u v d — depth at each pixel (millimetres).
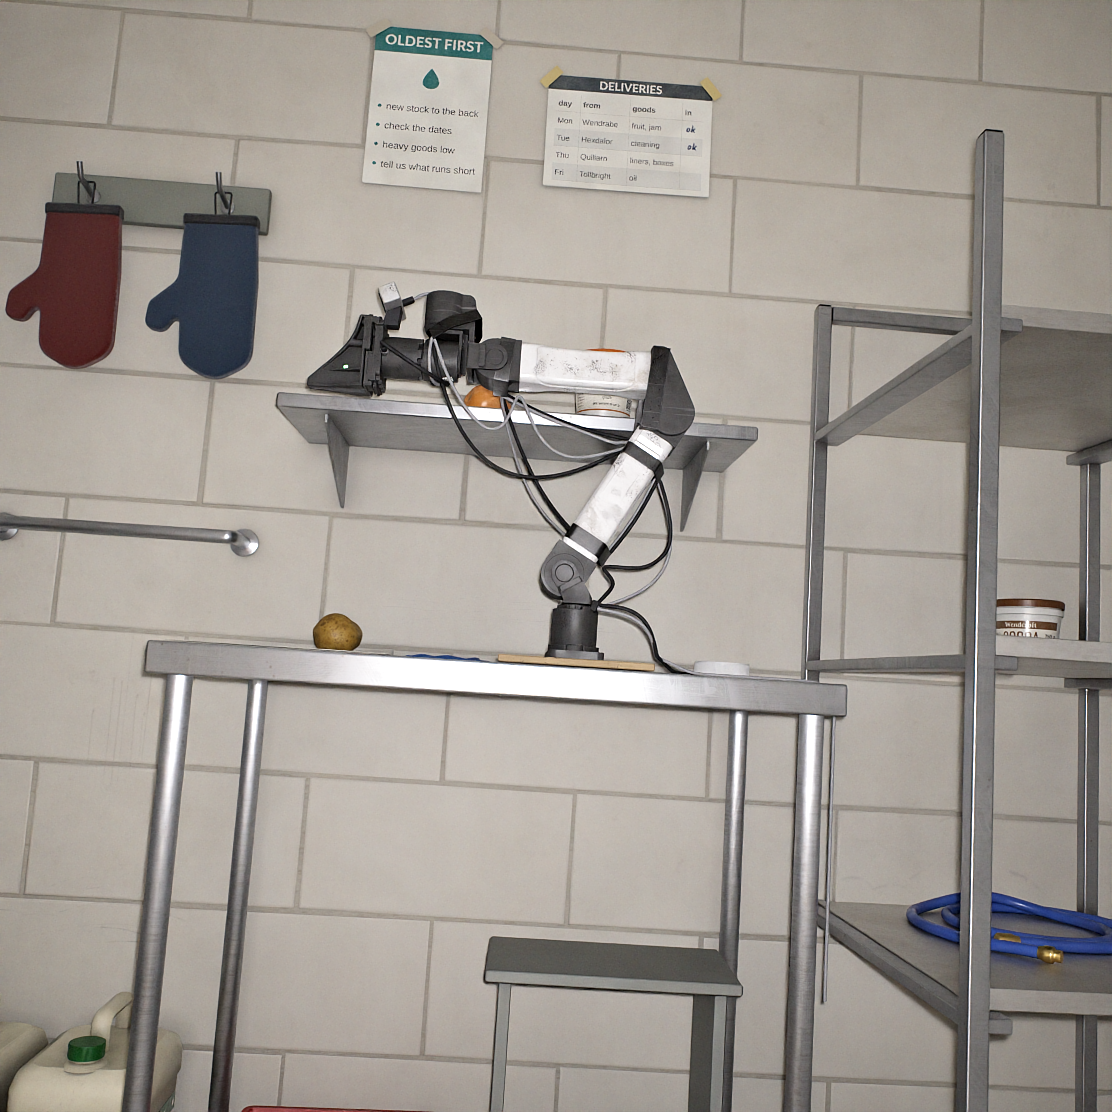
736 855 1757
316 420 1681
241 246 1831
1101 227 1974
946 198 1967
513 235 1923
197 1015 1753
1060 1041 1809
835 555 1884
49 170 1898
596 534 1470
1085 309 1955
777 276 1935
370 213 1914
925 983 1262
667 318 1917
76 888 1766
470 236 1918
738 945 1751
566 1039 1774
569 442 1723
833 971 1806
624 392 1512
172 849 1312
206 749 1801
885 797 1841
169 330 1875
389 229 1912
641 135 1950
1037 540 1903
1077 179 1982
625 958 1610
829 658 1863
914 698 1862
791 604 1871
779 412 1907
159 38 1933
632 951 1655
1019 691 1872
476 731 1823
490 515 1864
